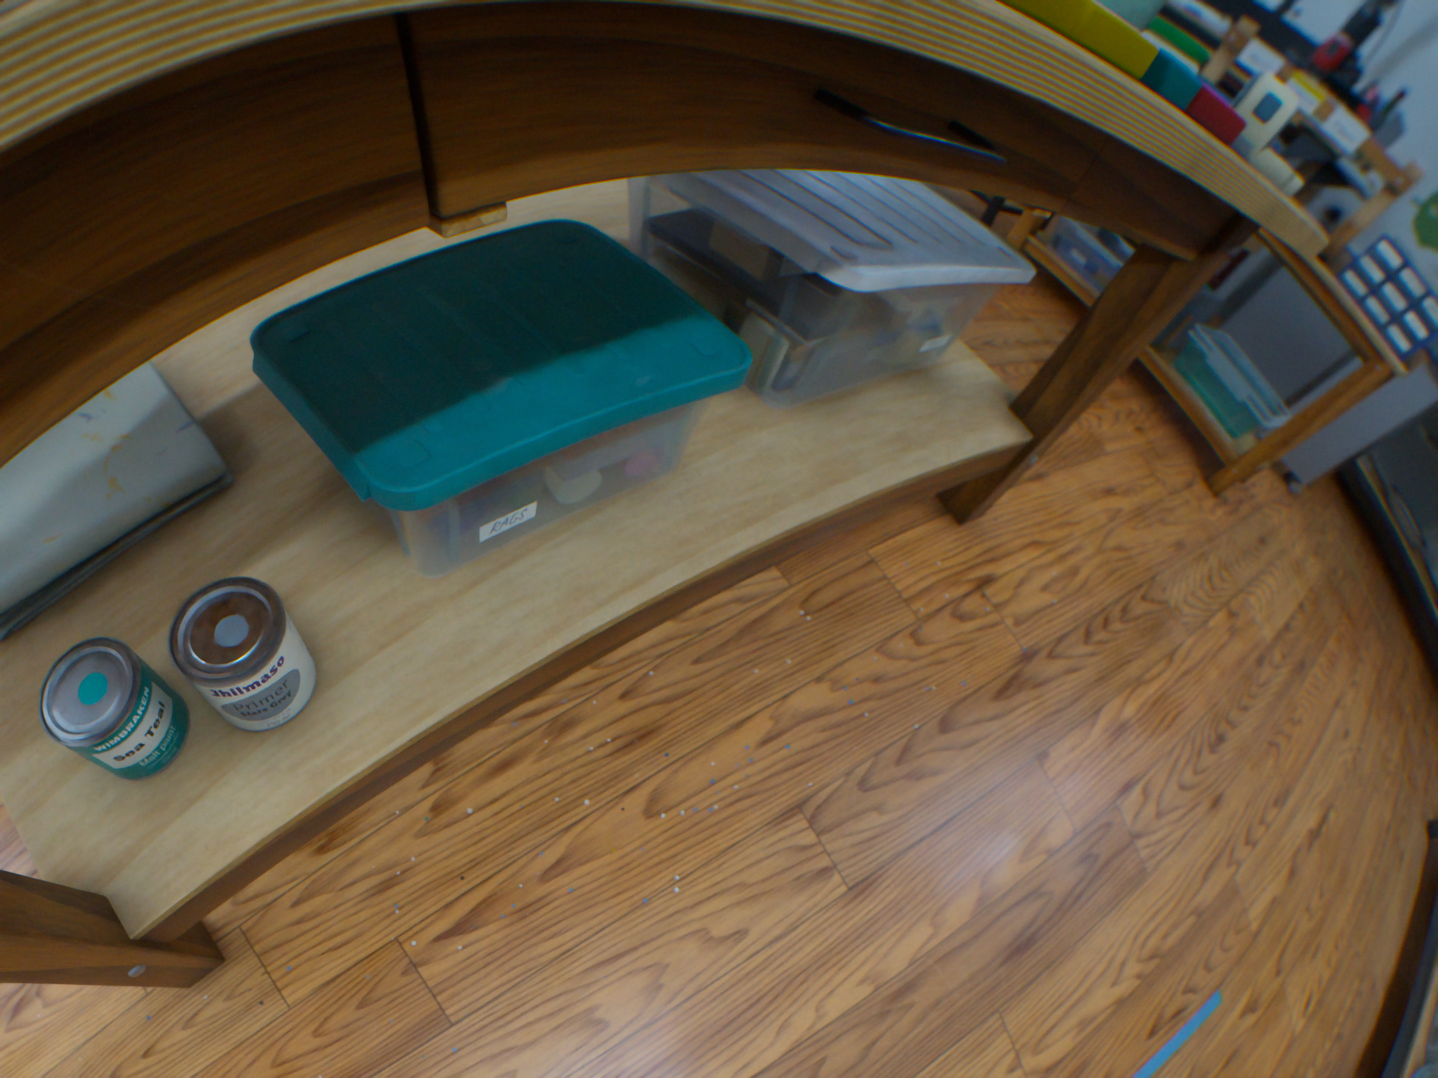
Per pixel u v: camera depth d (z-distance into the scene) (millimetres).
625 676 806
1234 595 593
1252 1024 693
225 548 609
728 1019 826
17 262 95
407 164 110
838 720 775
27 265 98
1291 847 638
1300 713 585
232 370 589
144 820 639
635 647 801
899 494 547
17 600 597
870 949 795
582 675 813
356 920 871
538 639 582
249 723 598
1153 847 711
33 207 79
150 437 577
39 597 626
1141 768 702
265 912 884
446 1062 872
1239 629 605
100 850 647
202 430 564
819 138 85
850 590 753
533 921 846
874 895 788
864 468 517
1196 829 690
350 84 69
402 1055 877
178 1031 911
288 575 604
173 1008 909
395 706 603
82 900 595
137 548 619
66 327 128
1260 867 664
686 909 822
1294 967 660
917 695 755
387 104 80
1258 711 623
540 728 825
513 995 856
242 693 533
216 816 630
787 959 810
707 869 814
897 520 728
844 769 780
